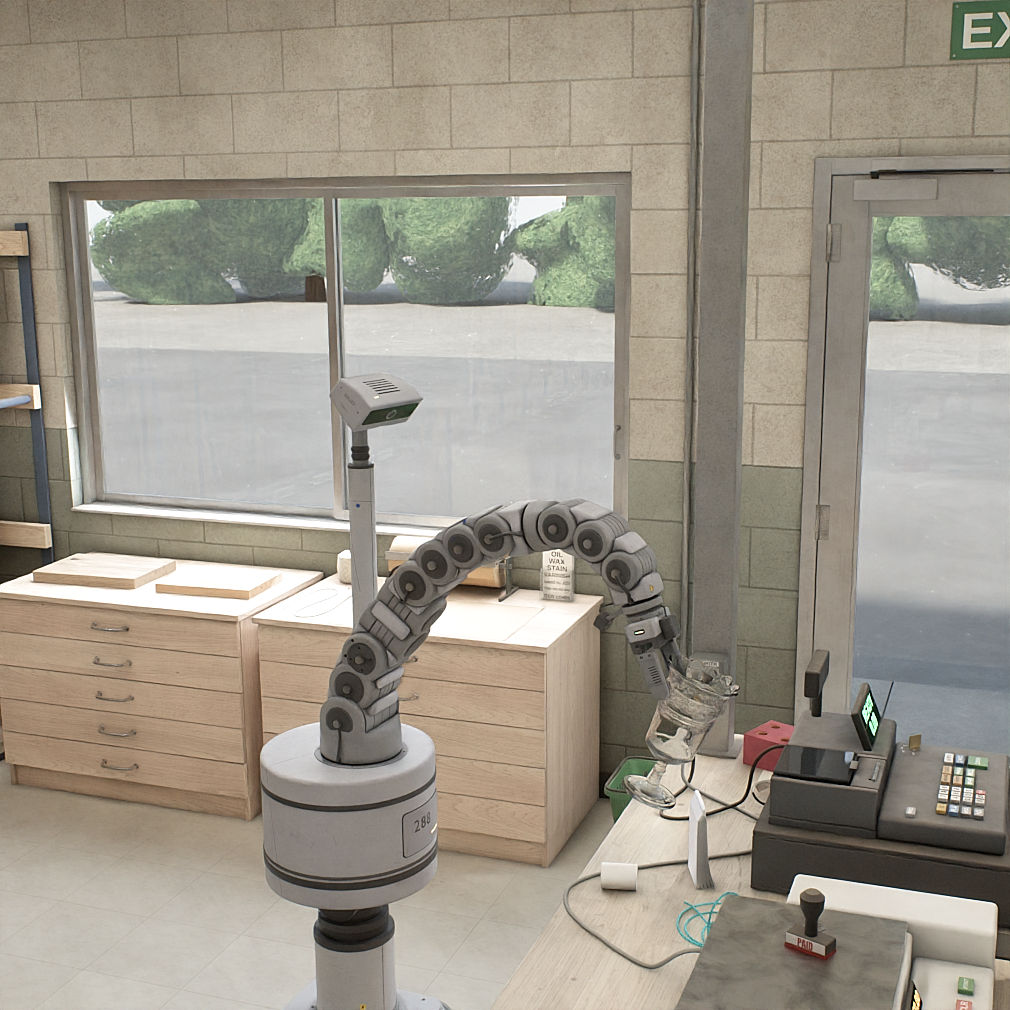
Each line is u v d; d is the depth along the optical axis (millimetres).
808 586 4475
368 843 2618
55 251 5200
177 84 4881
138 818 4744
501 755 4317
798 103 4198
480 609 4573
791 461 4424
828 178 4201
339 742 2651
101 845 4542
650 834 2503
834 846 2225
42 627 4819
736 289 2671
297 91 4734
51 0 4981
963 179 4077
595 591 4738
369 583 2800
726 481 2753
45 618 4806
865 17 4086
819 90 4170
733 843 2465
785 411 4398
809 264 4282
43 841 4574
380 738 2665
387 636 2603
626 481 4690
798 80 4185
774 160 4255
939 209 4115
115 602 4691
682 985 2013
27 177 5164
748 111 2624
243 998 3649
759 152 4265
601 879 2283
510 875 4317
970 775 2364
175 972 3776
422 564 2510
